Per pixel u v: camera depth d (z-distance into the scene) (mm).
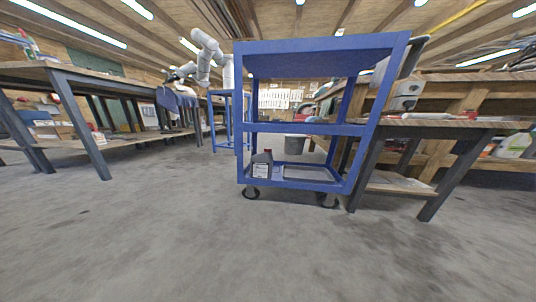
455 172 533
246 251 482
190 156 1562
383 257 471
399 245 517
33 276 396
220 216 646
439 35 2326
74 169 1142
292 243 516
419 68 719
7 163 1241
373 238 545
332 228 590
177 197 787
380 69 582
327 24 2109
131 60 3539
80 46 2668
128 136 1363
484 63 3181
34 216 622
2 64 696
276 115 5456
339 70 609
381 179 693
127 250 477
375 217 661
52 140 1202
